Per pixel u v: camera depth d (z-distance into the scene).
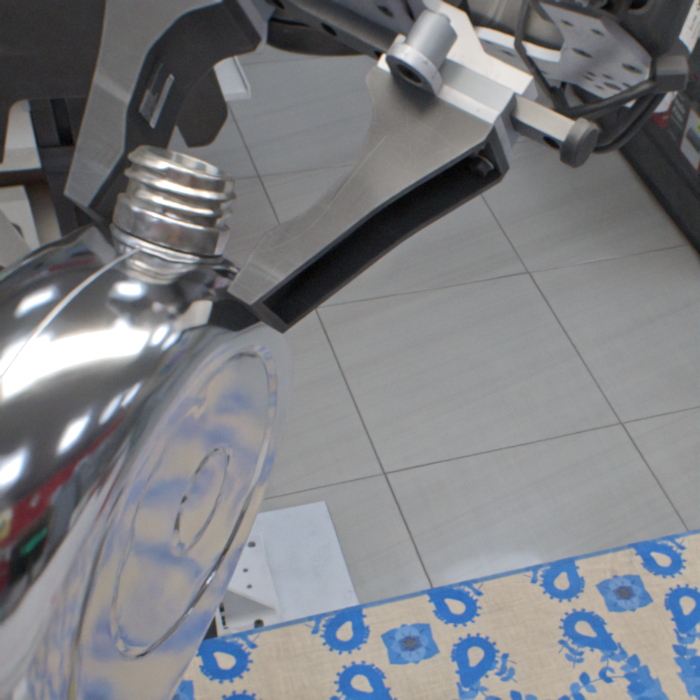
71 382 0.289
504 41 0.604
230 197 0.340
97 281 0.309
